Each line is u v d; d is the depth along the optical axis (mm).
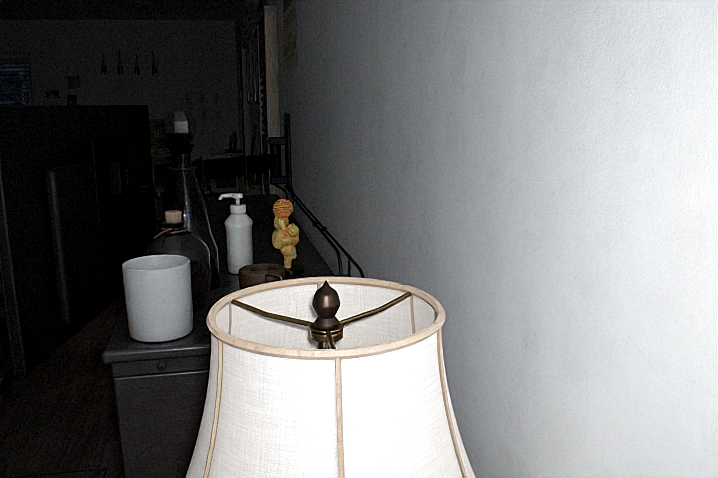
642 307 378
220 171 1986
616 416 409
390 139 917
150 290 890
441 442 423
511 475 571
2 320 5290
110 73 6672
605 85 403
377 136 990
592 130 420
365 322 541
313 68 1587
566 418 472
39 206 1391
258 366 388
